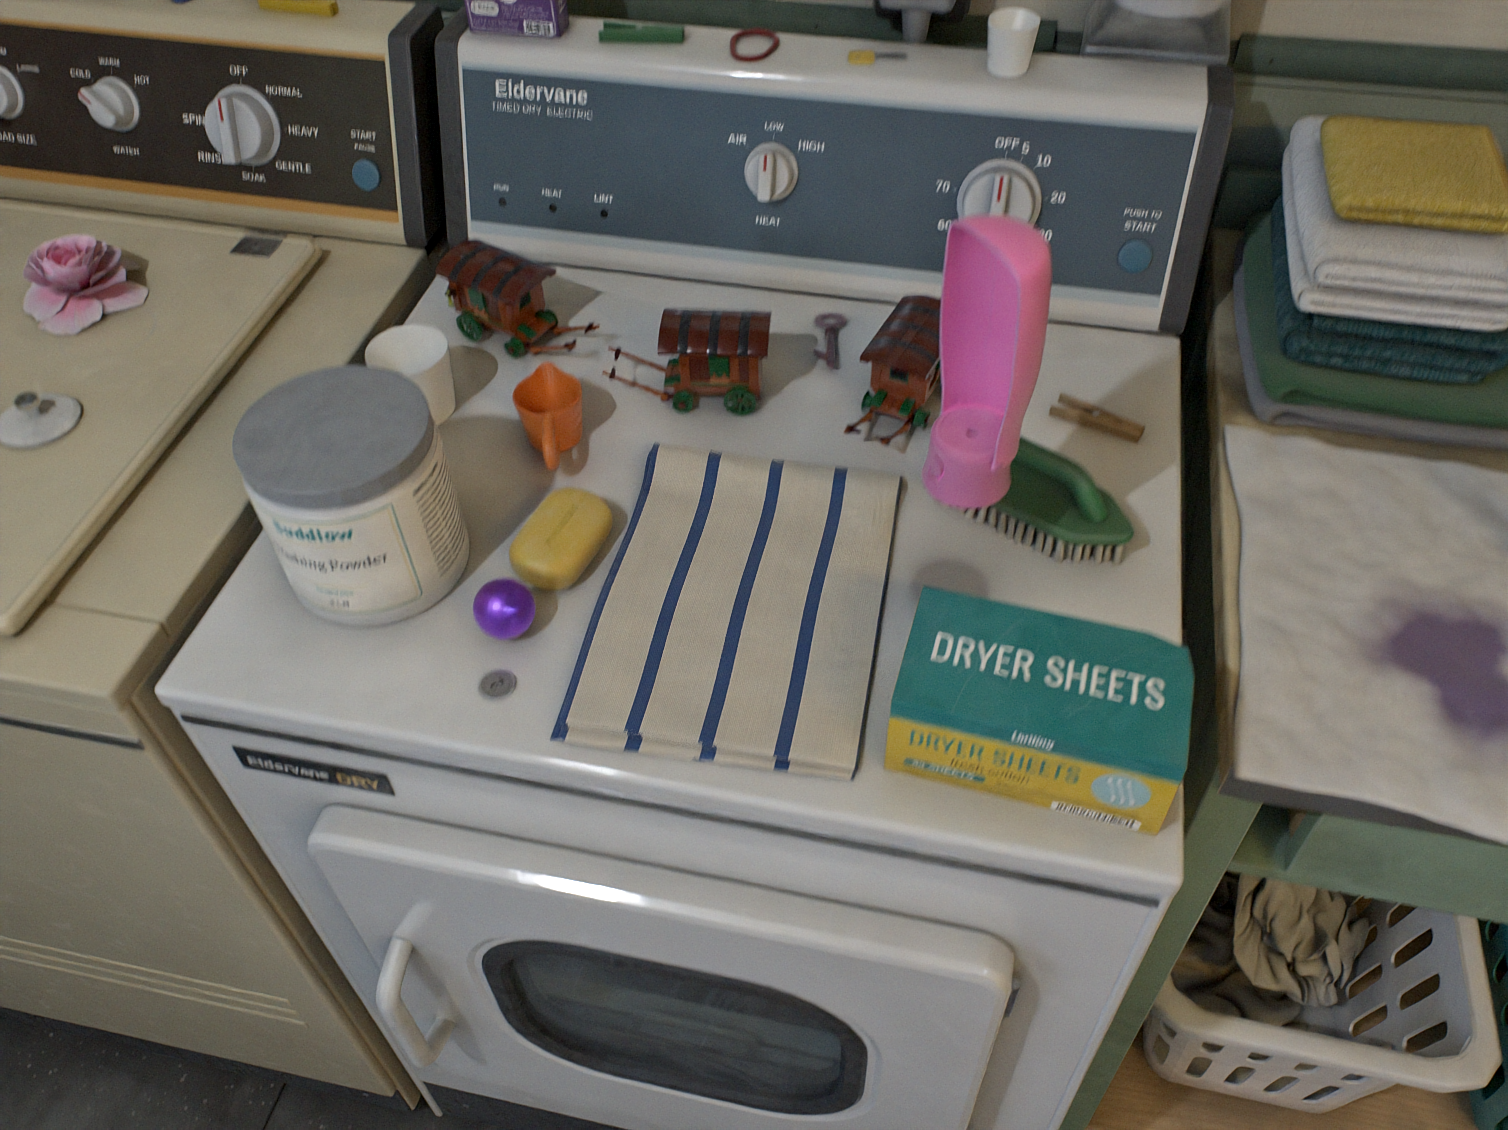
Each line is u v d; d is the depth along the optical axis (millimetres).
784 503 929
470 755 801
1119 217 1030
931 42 1139
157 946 1210
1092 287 1060
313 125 1148
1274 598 880
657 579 881
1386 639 852
